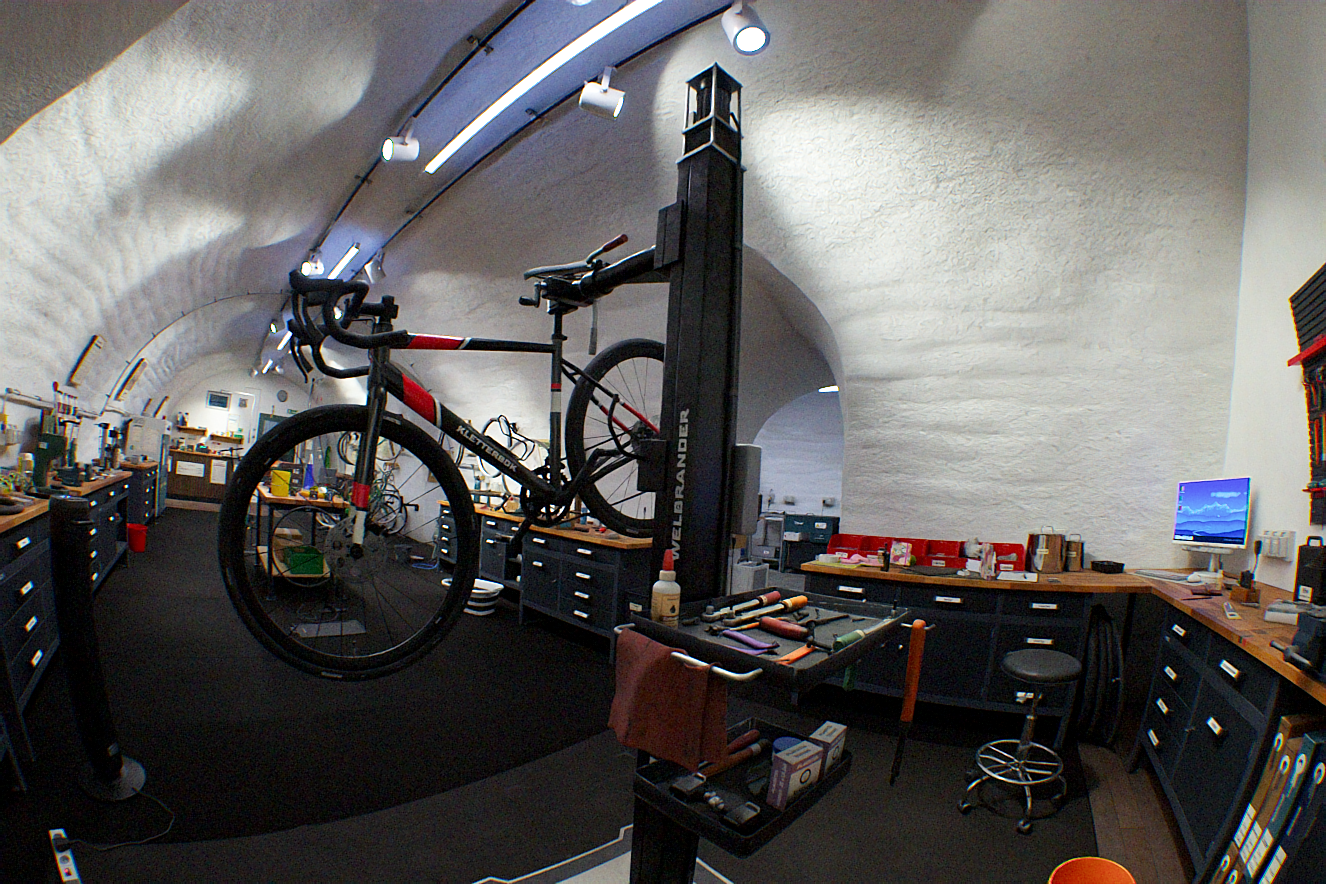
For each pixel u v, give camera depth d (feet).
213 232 7.922
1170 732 2.860
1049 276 6.092
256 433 29.736
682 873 2.712
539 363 14.611
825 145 6.485
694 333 3.000
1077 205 5.087
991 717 6.591
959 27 3.954
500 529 14.423
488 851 3.598
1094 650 4.916
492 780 4.954
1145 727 3.624
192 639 5.957
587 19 5.057
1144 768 3.544
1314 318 1.898
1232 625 2.204
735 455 3.164
